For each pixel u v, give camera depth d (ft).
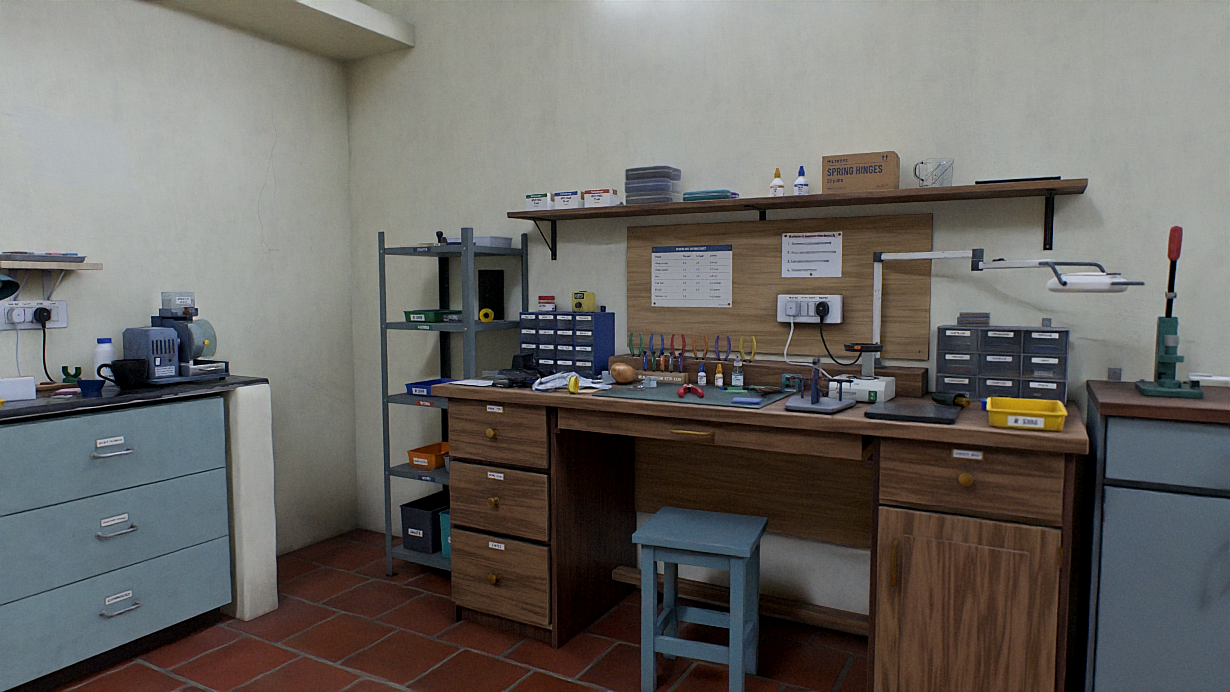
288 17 9.160
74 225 7.920
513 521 7.680
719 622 7.235
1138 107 6.463
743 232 8.187
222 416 8.007
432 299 10.449
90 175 8.038
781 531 8.148
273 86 9.928
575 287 9.317
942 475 5.685
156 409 7.394
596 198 8.554
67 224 7.862
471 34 9.830
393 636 7.899
